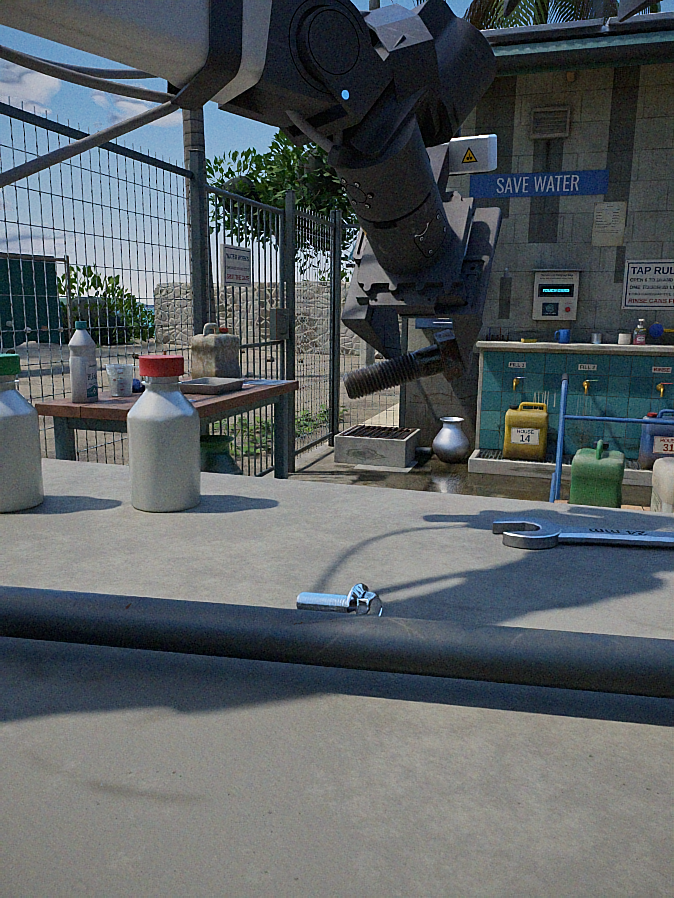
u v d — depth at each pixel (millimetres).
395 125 429
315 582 468
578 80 4941
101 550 524
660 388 4859
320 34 384
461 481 4842
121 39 357
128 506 639
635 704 328
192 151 3483
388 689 338
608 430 5111
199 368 3164
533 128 5044
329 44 387
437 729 306
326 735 301
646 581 477
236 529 577
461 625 327
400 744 296
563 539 545
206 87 393
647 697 334
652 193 4934
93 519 599
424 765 282
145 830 246
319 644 328
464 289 505
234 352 3223
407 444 5261
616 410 5070
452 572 489
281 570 489
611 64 4507
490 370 5279
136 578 471
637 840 244
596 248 5102
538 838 244
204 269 3614
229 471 3100
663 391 4829
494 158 548
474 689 339
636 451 5081
